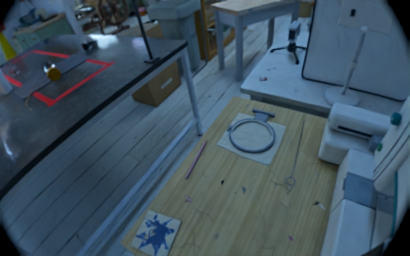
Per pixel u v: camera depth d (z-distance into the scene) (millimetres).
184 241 417
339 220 326
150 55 952
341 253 284
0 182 523
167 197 500
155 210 478
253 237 403
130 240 431
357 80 674
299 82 780
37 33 2434
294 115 649
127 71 932
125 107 2118
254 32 3193
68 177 1517
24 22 2910
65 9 2598
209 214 454
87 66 1069
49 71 946
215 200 477
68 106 782
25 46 3132
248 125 645
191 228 436
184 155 1525
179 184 523
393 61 559
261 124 639
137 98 2113
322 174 482
